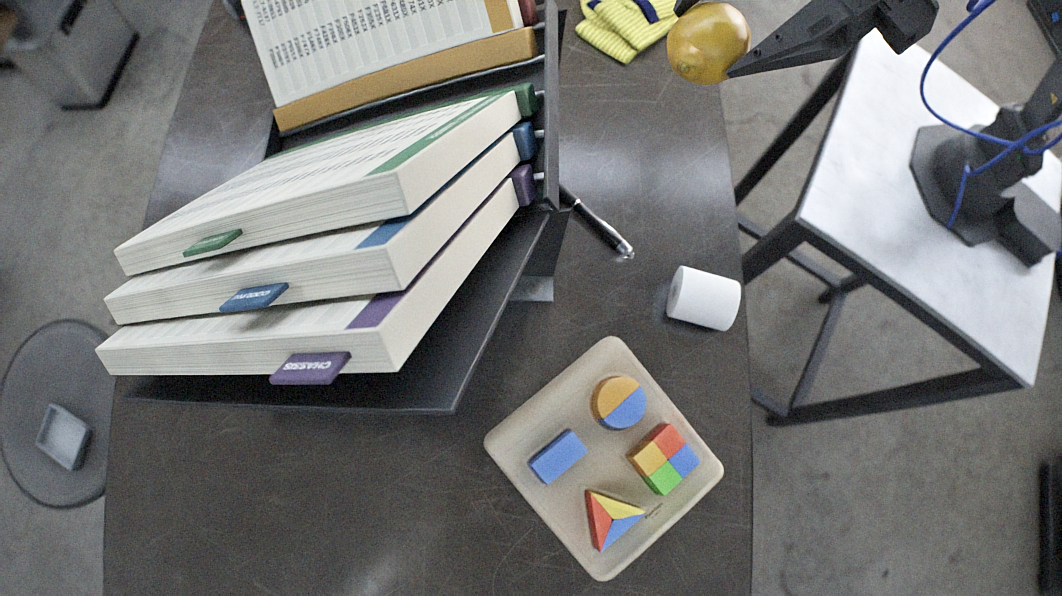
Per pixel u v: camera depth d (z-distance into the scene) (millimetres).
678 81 665
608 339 567
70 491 755
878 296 1661
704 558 527
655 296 593
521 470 528
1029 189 657
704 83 307
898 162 714
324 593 509
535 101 450
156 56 1839
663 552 528
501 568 521
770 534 1473
